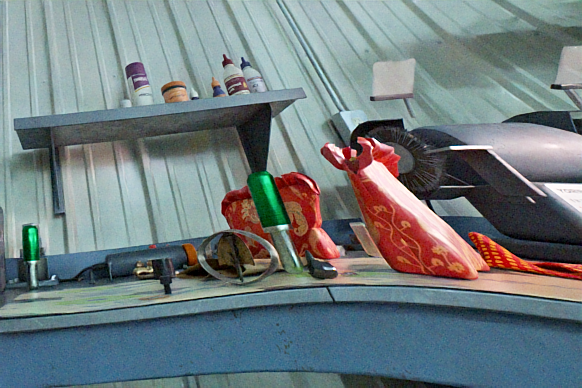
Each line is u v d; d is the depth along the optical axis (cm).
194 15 133.6
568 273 43.4
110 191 100.9
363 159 38.9
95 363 29.5
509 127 73.0
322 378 75.8
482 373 29.1
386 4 131.7
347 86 113.7
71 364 29.6
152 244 87.9
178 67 122.0
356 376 76.1
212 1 137.5
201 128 103.0
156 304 29.4
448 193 67.3
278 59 121.3
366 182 37.8
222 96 88.5
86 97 117.9
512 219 69.2
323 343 29.6
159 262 54.7
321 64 117.2
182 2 137.9
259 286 31.5
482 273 39.2
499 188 63.5
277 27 128.8
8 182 103.7
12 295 54.0
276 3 135.4
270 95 87.6
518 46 118.7
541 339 30.3
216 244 80.6
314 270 32.2
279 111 97.2
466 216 87.5
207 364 29.1
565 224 64.6
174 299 29.9
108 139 103.1
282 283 31.9
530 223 67.5
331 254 53.6
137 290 41.8
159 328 30.7
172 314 28.8
